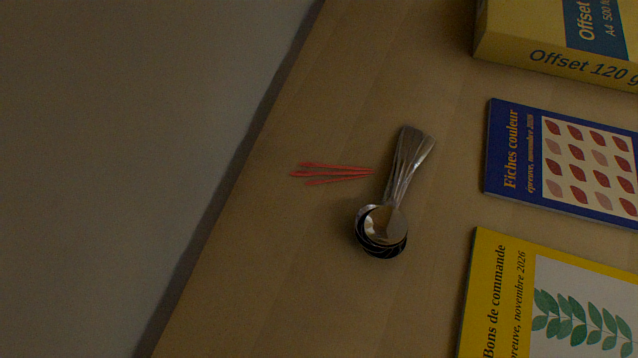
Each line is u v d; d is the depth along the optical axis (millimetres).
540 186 475
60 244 246
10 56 178
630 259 444
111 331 338
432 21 619
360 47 583
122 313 348
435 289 417
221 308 398
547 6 570
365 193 468
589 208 464
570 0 580
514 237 441
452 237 446
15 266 216
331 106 528
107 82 245
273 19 499
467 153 502
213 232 436
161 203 359
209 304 399
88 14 214
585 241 452
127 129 278
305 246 433
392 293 413
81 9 209
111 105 255
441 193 473
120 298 337
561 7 571
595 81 565
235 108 465
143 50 269
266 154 487
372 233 416
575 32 546
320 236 440
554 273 423
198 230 466
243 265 420
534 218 463
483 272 420
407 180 463
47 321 255
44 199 223
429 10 631
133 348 389
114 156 273
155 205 349
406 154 477
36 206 219
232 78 430
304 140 500
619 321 402
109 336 338
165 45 292
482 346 384
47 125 210
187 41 320
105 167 267
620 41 542
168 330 385
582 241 452
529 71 577
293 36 607
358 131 510
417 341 392
